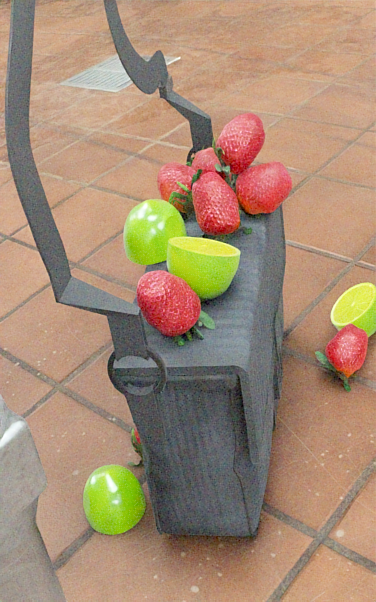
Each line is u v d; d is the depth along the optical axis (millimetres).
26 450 284
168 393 460
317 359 685
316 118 1157
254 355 477
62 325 809
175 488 498
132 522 561
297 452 595
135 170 1116
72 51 1806
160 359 438
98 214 1016
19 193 361
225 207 545
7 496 282
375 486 550
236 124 565
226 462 482
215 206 544
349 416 617
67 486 611
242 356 447
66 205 1061
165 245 549
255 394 474
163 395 462
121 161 1155
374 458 573
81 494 600
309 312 746
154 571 525
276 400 624
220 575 512
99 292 422
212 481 488
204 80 1412
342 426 609
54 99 1498
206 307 496
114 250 925
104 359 745
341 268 800
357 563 498
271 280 583
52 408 697
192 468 485
